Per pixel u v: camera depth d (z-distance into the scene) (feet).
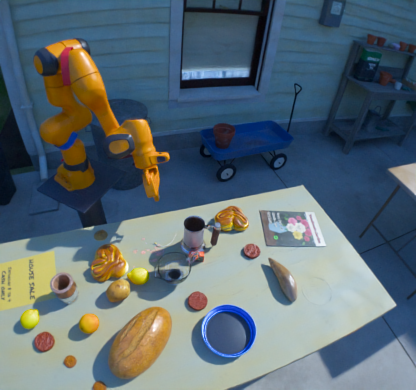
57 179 4.382
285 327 2.949
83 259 3.339
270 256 3.665
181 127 9.010
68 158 3.927
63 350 2.489
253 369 2.584
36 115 6.930
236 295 3.206
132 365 2.270
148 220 3.928
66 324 2.702
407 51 9.556
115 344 2.391
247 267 3.509
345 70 9.486
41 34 5.637
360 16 8.160
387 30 8.893
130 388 2.327
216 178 8.600
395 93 8.938
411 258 6.871
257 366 2.610
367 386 4.423
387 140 11.854
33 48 5.752
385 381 4.474
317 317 3.056
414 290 6.103
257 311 3.075
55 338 2.565
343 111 11.142
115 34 6.351
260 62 8.504
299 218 4.211
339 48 8.883
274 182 8.725
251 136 9.109
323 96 10.191
